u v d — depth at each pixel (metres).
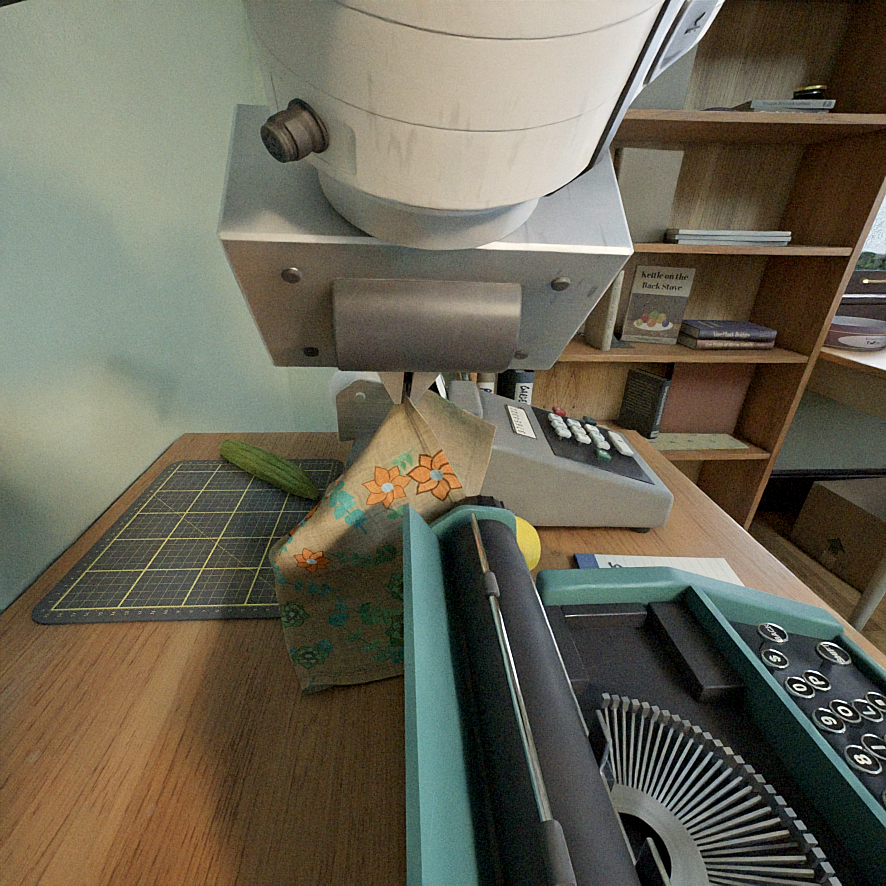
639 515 0.513
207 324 0.918
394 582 0.390
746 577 0.468
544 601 0.318
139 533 0.508
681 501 0.595
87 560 0.467
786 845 0.202
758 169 1.353
